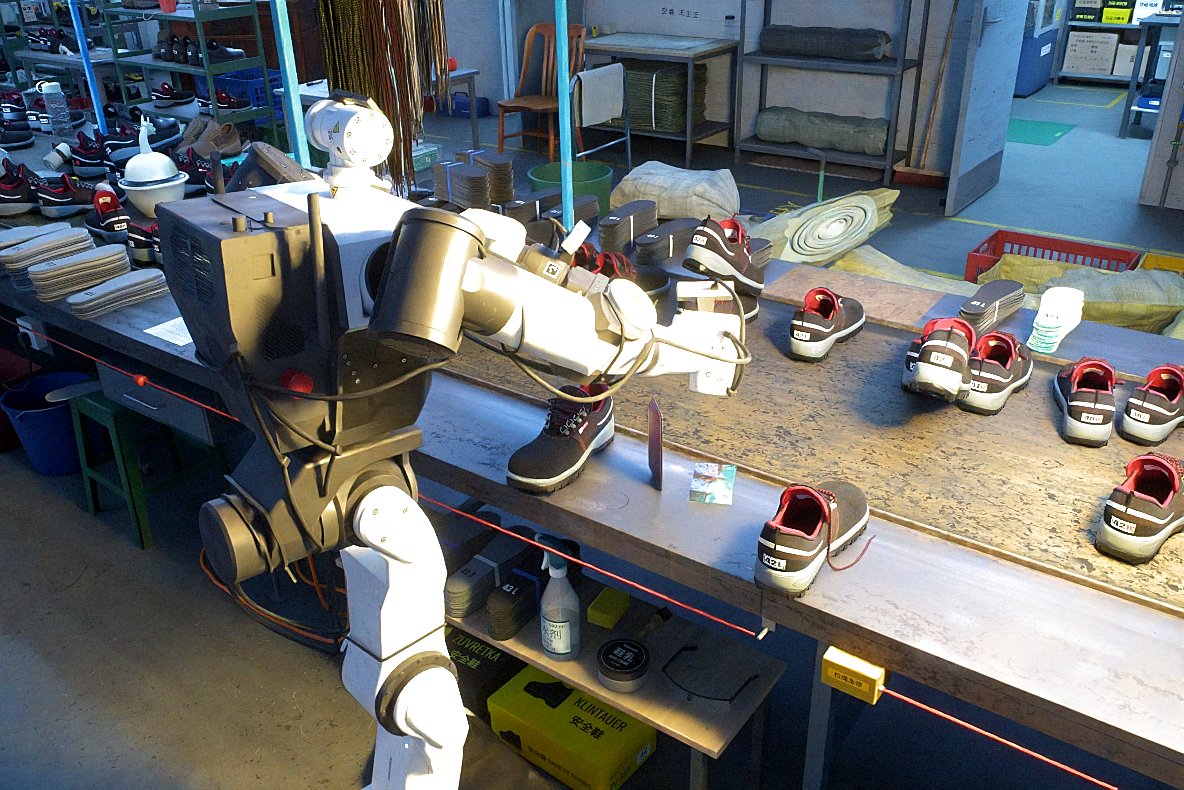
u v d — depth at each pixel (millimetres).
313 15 8306
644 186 4988
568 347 1206
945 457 1929
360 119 1180
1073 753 2231
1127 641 1460
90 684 2497
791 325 2304
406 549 1413
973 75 5334
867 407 2116
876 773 2194
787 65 6396
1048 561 1632
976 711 2349
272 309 1141
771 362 2322
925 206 5894
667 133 6883
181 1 7895
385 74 2291
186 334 2545
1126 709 1342
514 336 1169
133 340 2536
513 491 1869
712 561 1653
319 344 1161
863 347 2384
